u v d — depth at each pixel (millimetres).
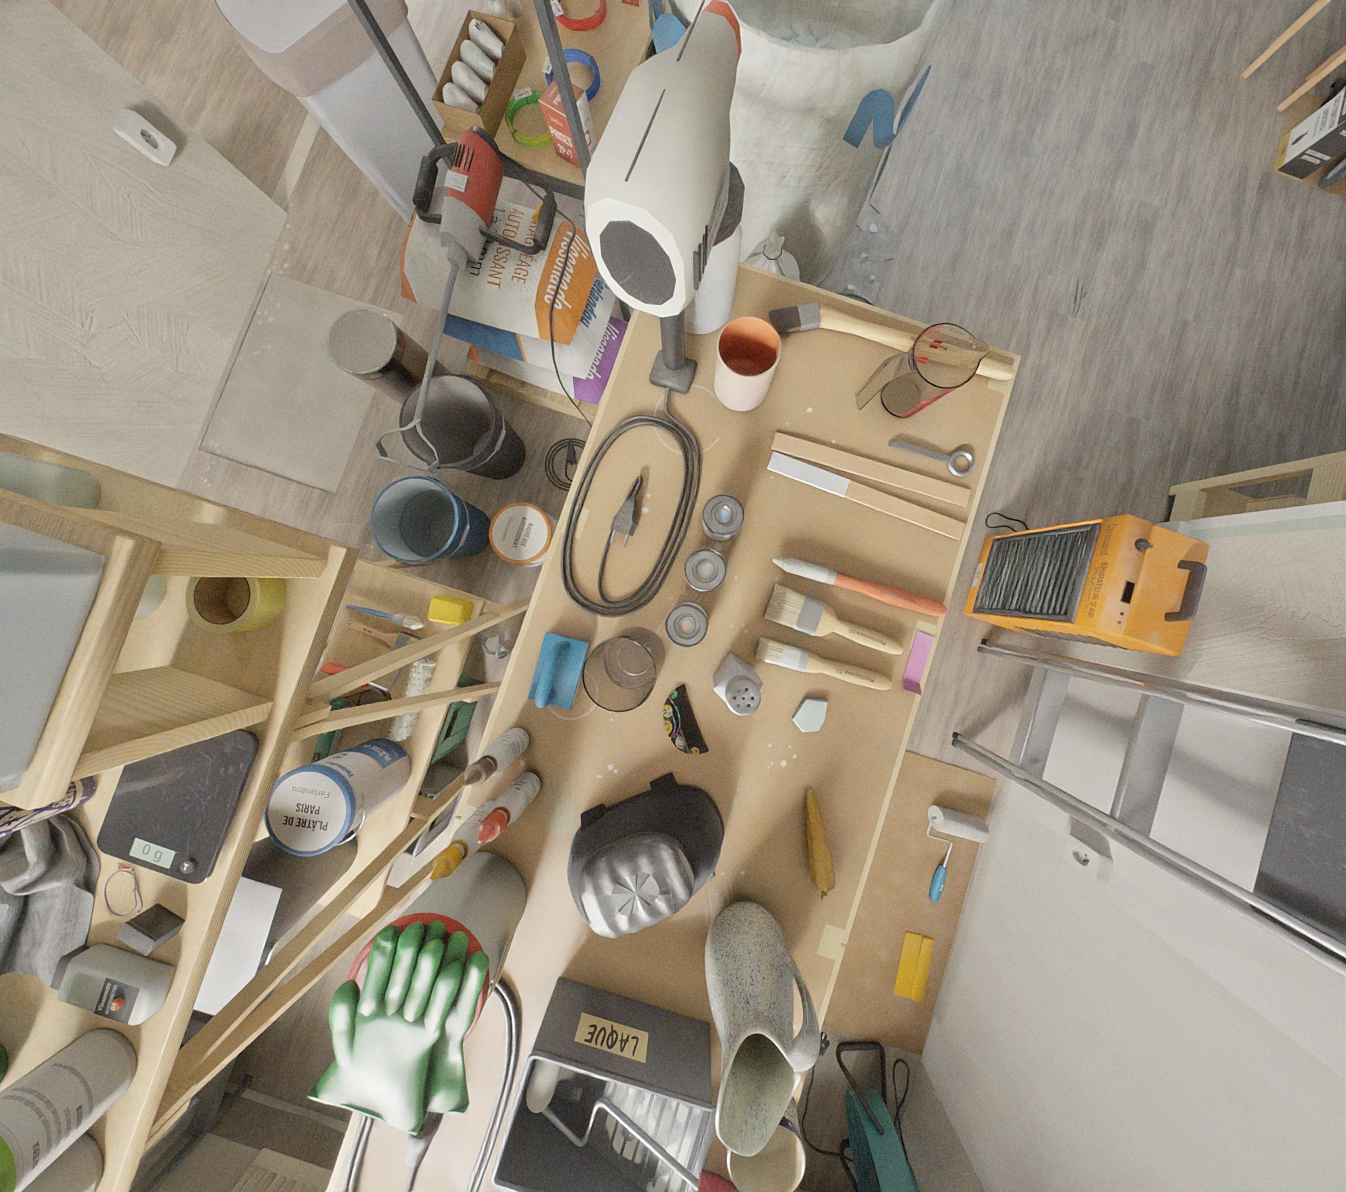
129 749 336
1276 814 616
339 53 719
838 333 458
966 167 1315
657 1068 369
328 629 473
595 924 363
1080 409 1284
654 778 433
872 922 1202
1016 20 1342
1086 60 1340
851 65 641
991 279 1299
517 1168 359
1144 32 1348
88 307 963
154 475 1176
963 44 1335
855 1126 1137
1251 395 1295
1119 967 820
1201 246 1316
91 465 461
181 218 1060
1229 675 799
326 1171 1018
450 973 303
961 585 1254
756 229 993
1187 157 1329
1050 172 1319
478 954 320
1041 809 1083
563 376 1068
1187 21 1352
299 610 457
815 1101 1181
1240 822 721
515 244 772
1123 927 835
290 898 747
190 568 337
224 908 455
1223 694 707
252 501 1234
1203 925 725
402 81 737
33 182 839
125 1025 435
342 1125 1152
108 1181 427
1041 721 1000
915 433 454
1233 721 772
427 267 806
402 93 829
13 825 388
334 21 691
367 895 916
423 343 1263
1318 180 1330
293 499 1236
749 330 394
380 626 942
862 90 664
